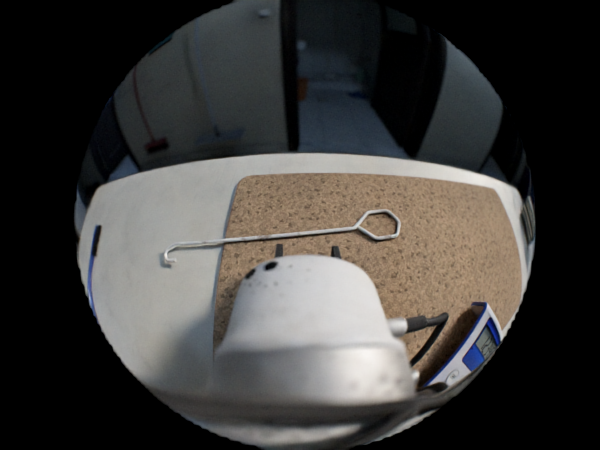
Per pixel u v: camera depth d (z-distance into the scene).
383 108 1.641
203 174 0.201
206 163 0.212
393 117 1.467
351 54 2.282
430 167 0.209
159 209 0.174
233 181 0.192
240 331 0.058
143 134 1.085
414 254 0.141
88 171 1.098
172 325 0.110
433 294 0.121
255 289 0.076
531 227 0.114
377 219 0.160
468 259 0.134
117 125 0.863
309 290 0.071
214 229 0.160
